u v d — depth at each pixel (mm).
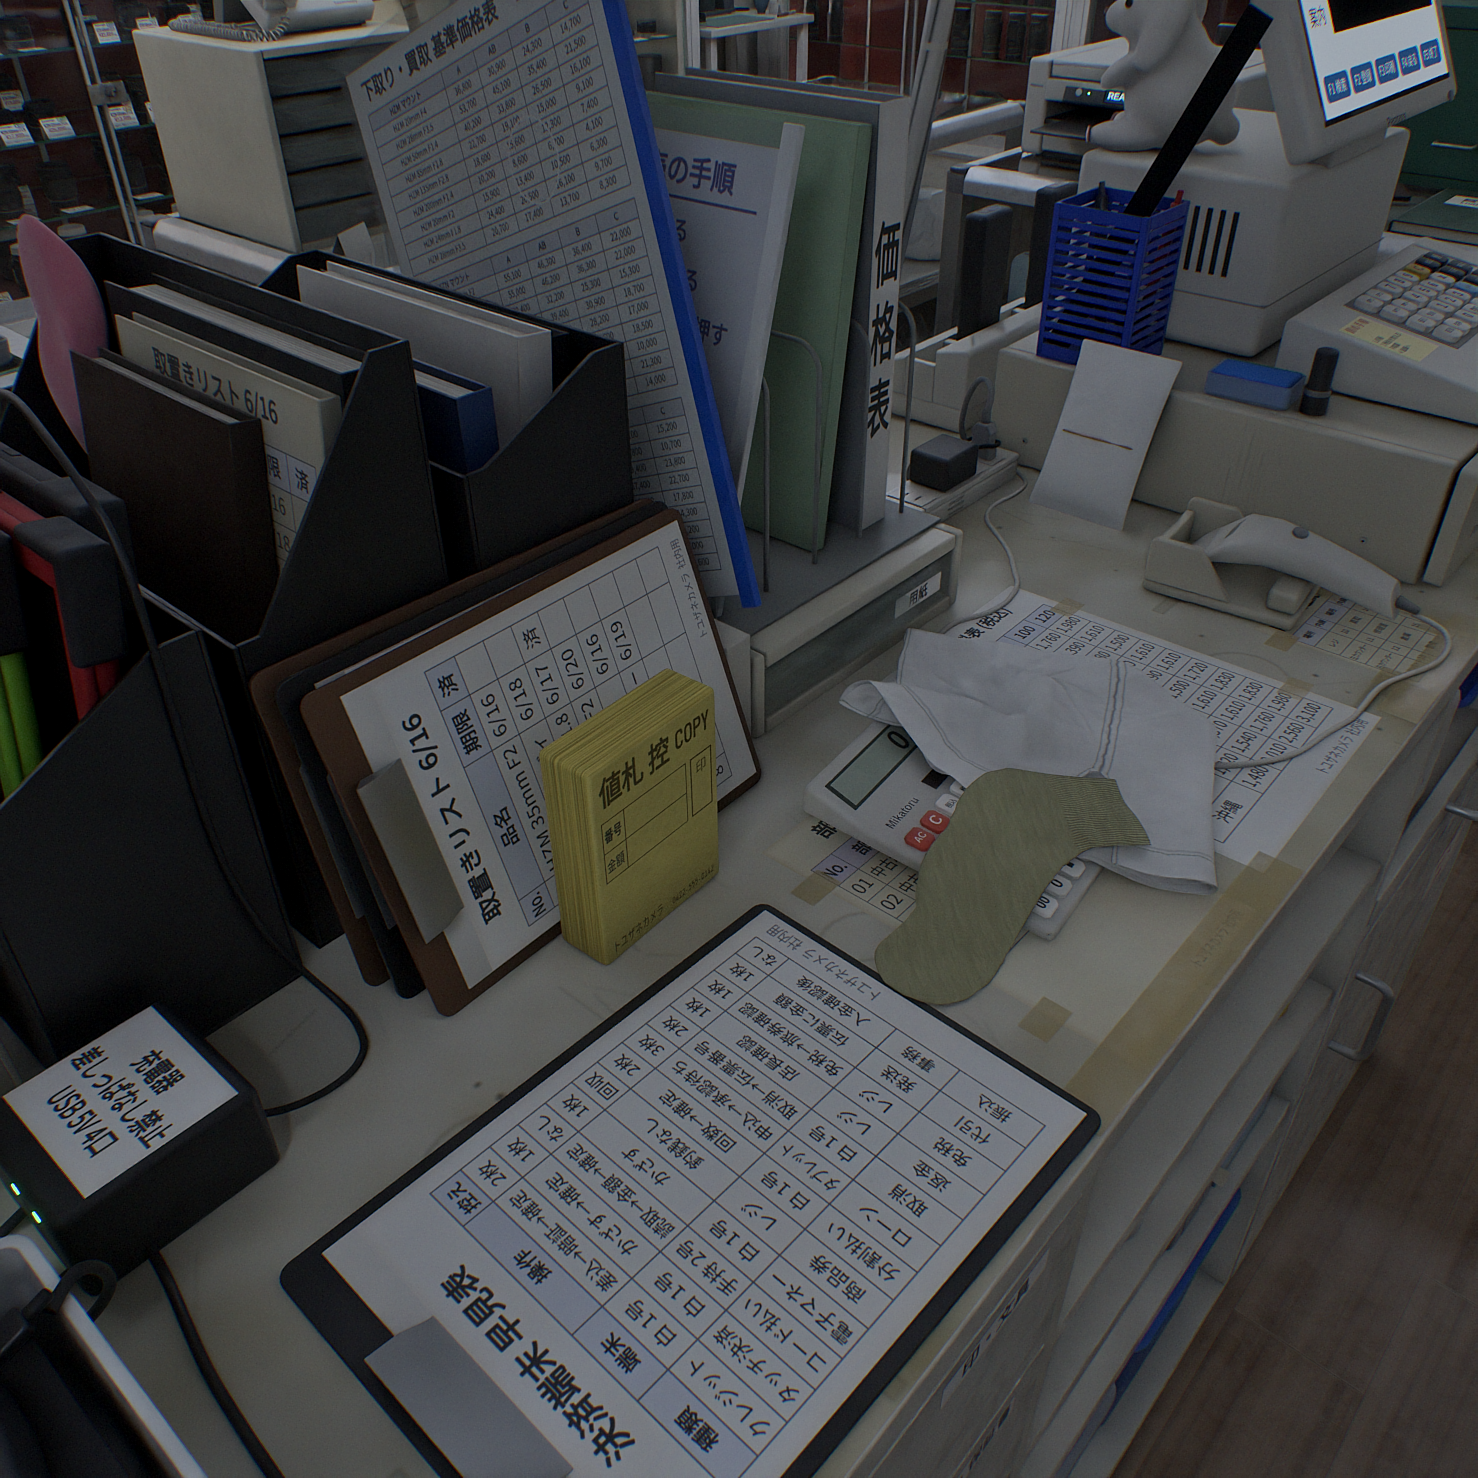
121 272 770
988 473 1163
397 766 634
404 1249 556
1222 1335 1467
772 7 4633
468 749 665
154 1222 547
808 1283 541
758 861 768
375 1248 557
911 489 1133
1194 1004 672
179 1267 555
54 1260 558
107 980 600
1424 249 1248
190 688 574
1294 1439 1372
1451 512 983
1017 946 708
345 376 598
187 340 679
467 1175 586
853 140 804
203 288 710
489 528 679
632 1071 634
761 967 691
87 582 530
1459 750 1306
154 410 671
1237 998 945
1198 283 1145
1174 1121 856
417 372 700
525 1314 531
